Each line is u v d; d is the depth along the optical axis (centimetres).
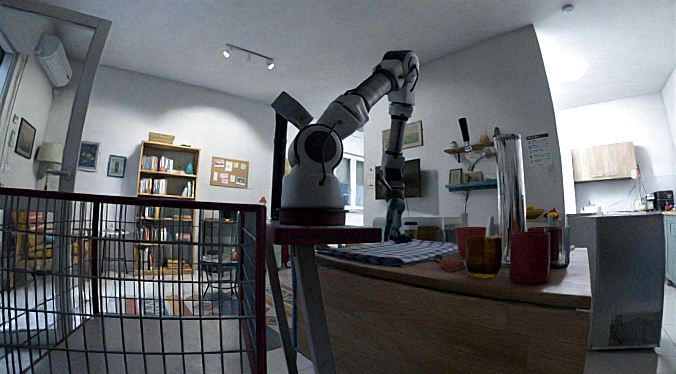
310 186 58.1
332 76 361.6
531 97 216.4
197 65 319.2
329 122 64.0
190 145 347.5
